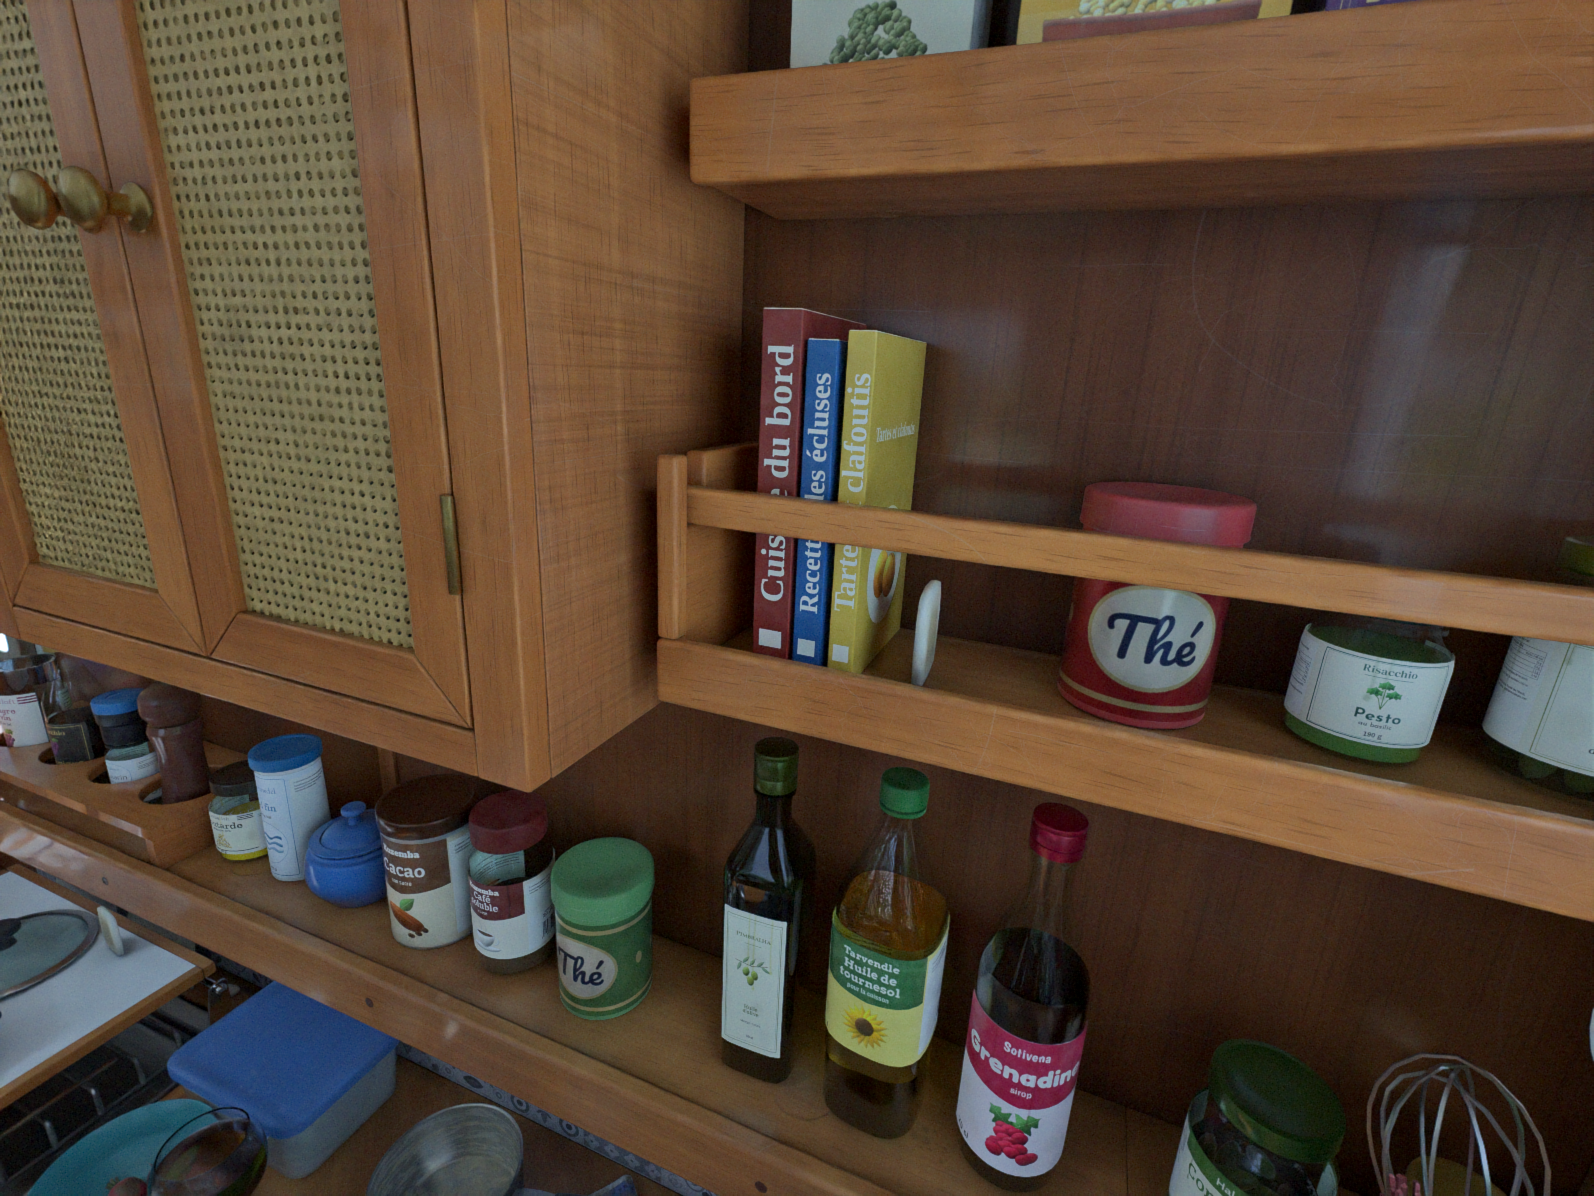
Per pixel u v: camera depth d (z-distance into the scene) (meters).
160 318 0.406
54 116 0.395
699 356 0.484
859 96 0.354
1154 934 0.534
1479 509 0.403
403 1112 0.883
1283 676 0.460
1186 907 0.520
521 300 0.334
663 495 0.412
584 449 0.391
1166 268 0.429
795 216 0.488
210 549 0.442
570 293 0.363
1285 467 0.431
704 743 0.643
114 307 0.417
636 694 0.476
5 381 0.488
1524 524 0.398
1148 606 0.384
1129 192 0.387
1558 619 0.292
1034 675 0.470
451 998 0.627
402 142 0.319
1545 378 0.380
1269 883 0.495
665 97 0.409
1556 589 0.291
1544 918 0.441
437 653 0.392
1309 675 0.389
